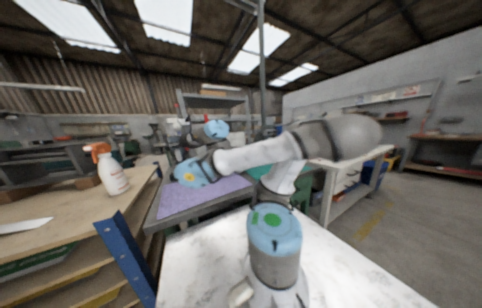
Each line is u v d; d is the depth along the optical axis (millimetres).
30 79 3480
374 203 1243
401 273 667
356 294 202
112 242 289
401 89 2027
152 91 4802
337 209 988
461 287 600
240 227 351
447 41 1619
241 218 386
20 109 3279
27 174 462
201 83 5565
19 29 2518
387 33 3302
